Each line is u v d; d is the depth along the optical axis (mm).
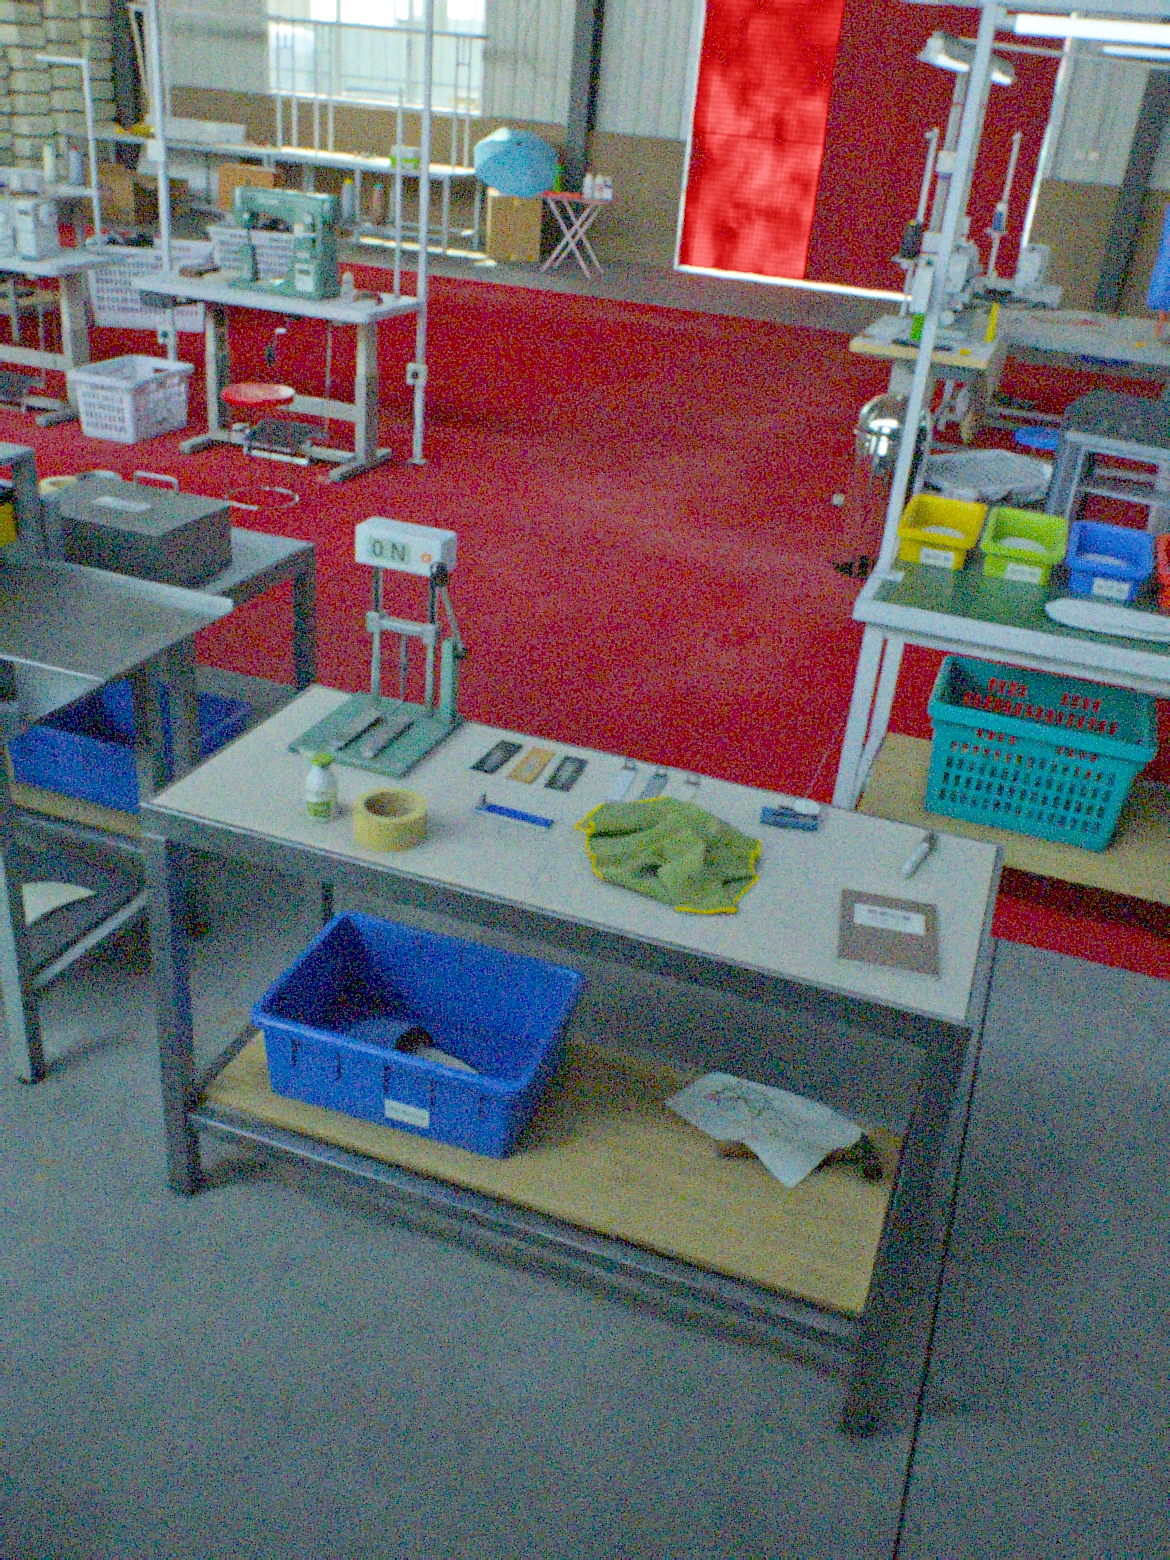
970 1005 1718
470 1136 2192
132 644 2279
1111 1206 2503
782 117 13209
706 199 13793
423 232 6171
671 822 1985
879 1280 1891
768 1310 1993
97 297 8911
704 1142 2273
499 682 4377
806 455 7418
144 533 2654
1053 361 10882
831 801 3834
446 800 2078
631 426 7686
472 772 2166
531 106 14051
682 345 10137
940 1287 2298
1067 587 3228
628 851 1956
